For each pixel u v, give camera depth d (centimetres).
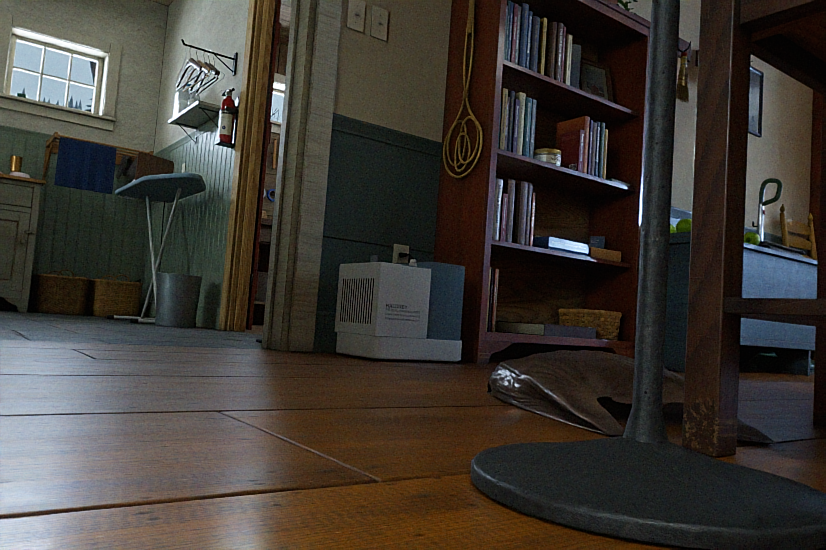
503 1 241.1
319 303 227.8
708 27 80.8
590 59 312.1
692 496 44.6
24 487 43.9
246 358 174.9
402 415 90.5
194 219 448.4
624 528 41.5
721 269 76.4
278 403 93.1
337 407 93.7
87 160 492.9
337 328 219.1
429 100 257.3
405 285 207.4
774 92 418.6
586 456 51.7
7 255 442.1
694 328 78.3
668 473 48.0
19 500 41.1
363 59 240.1
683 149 358.6
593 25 293.6
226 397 95.3
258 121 391.2
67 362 129.4
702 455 52.9
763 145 409.5
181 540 36.2
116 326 326.6
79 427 65.6
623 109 286.9
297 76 229.6
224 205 404.5
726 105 77.9
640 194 287.3
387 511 44.6
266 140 394.8
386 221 244.6
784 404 153.4
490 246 235.4
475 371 188.5
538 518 45.4
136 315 497.4
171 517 40.1
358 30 238.2
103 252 530.4
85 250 522.7
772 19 77.1
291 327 219.7
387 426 80.0
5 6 493.7
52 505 40.6
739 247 78.3
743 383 227.2
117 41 539.2
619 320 282.2
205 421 74.2
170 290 376.7
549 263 293.5
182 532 37.5
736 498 45.0
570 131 278.6
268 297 227.6
